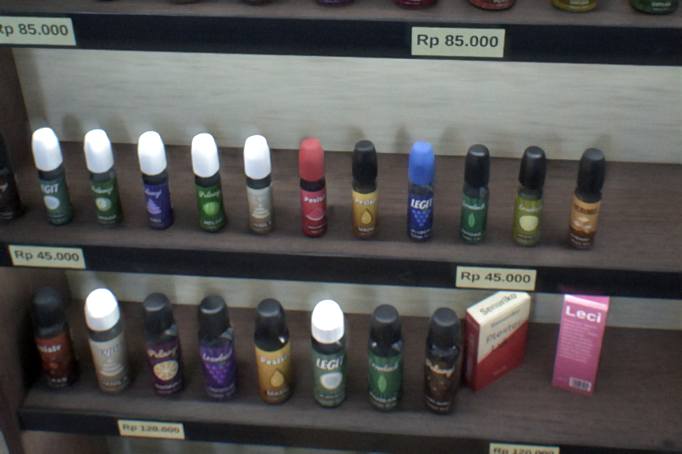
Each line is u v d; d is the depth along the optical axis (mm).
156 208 694
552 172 765
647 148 770
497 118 767
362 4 596
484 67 742
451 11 585
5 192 700
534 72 741
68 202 709
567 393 810
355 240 693
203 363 788
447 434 768
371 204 676
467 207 670
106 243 687
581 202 658
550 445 760
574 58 567
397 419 788
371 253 679
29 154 800
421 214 674
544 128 768
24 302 809
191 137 805
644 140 766
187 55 761
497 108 762
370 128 784
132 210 729
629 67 731
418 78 753
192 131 802
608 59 565
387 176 764
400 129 781
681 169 766
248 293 900
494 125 771
